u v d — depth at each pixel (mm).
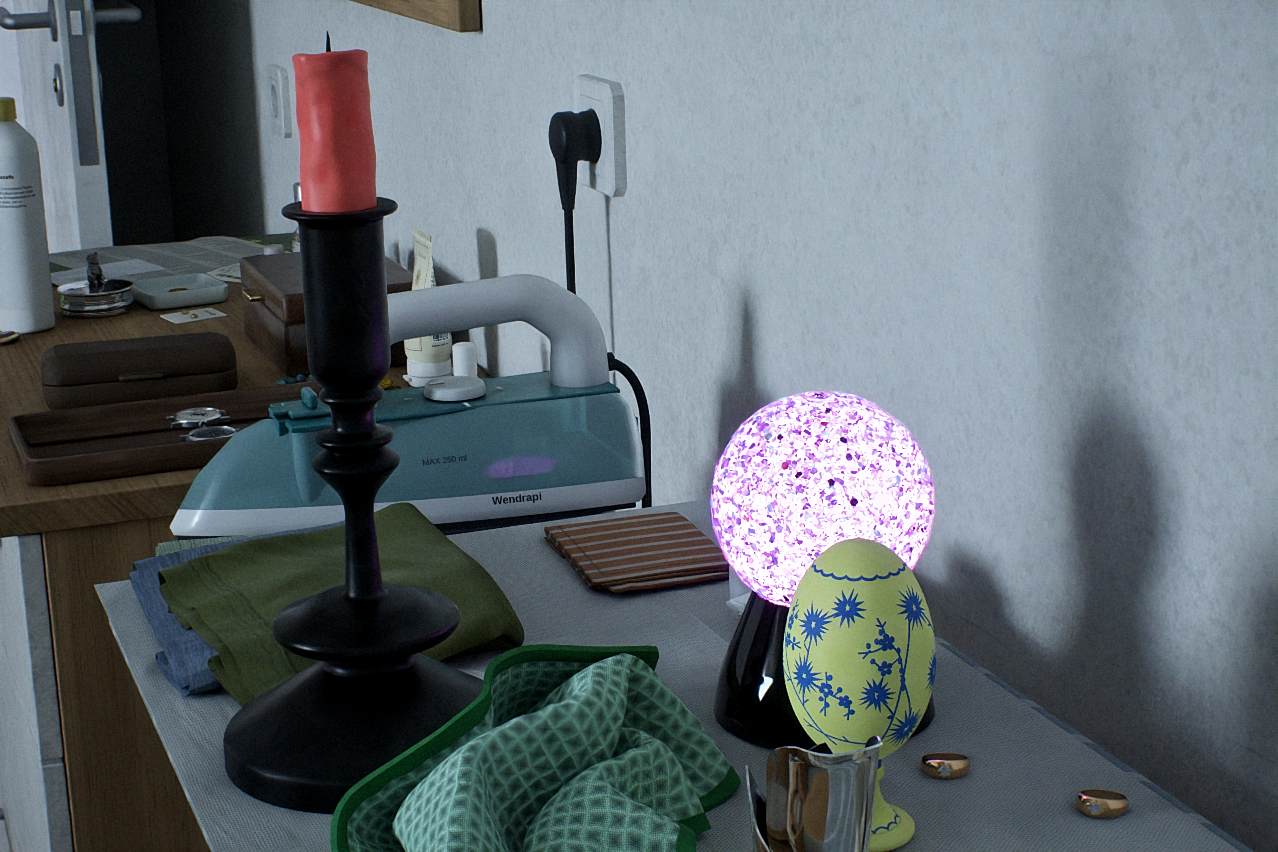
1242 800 990
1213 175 955
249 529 1344
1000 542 1169
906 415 1254
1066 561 1108
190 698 1081
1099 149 1036
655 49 1546
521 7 1813
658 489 1646
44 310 2224
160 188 3627
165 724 1051
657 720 957
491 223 1964
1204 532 993
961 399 1191
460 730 906
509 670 940
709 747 960
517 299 1375
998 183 1127
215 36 3099
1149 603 1042
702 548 1250
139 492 1704
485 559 1267
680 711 960
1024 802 943
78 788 1753
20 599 1727
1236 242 945
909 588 880
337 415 963
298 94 927
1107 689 1087
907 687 877
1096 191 1043
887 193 1243
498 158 1922
